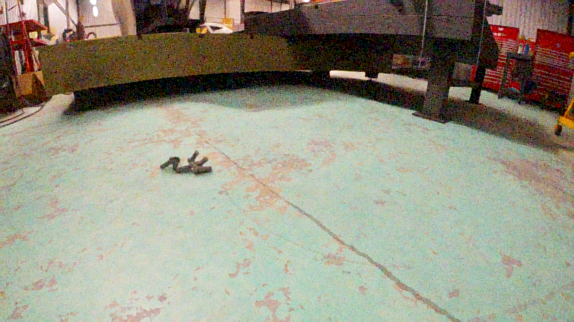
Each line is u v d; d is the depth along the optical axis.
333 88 1.891
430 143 0.717
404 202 0.404
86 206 0.361
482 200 0.398
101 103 1.321
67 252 0.260
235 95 1.420
